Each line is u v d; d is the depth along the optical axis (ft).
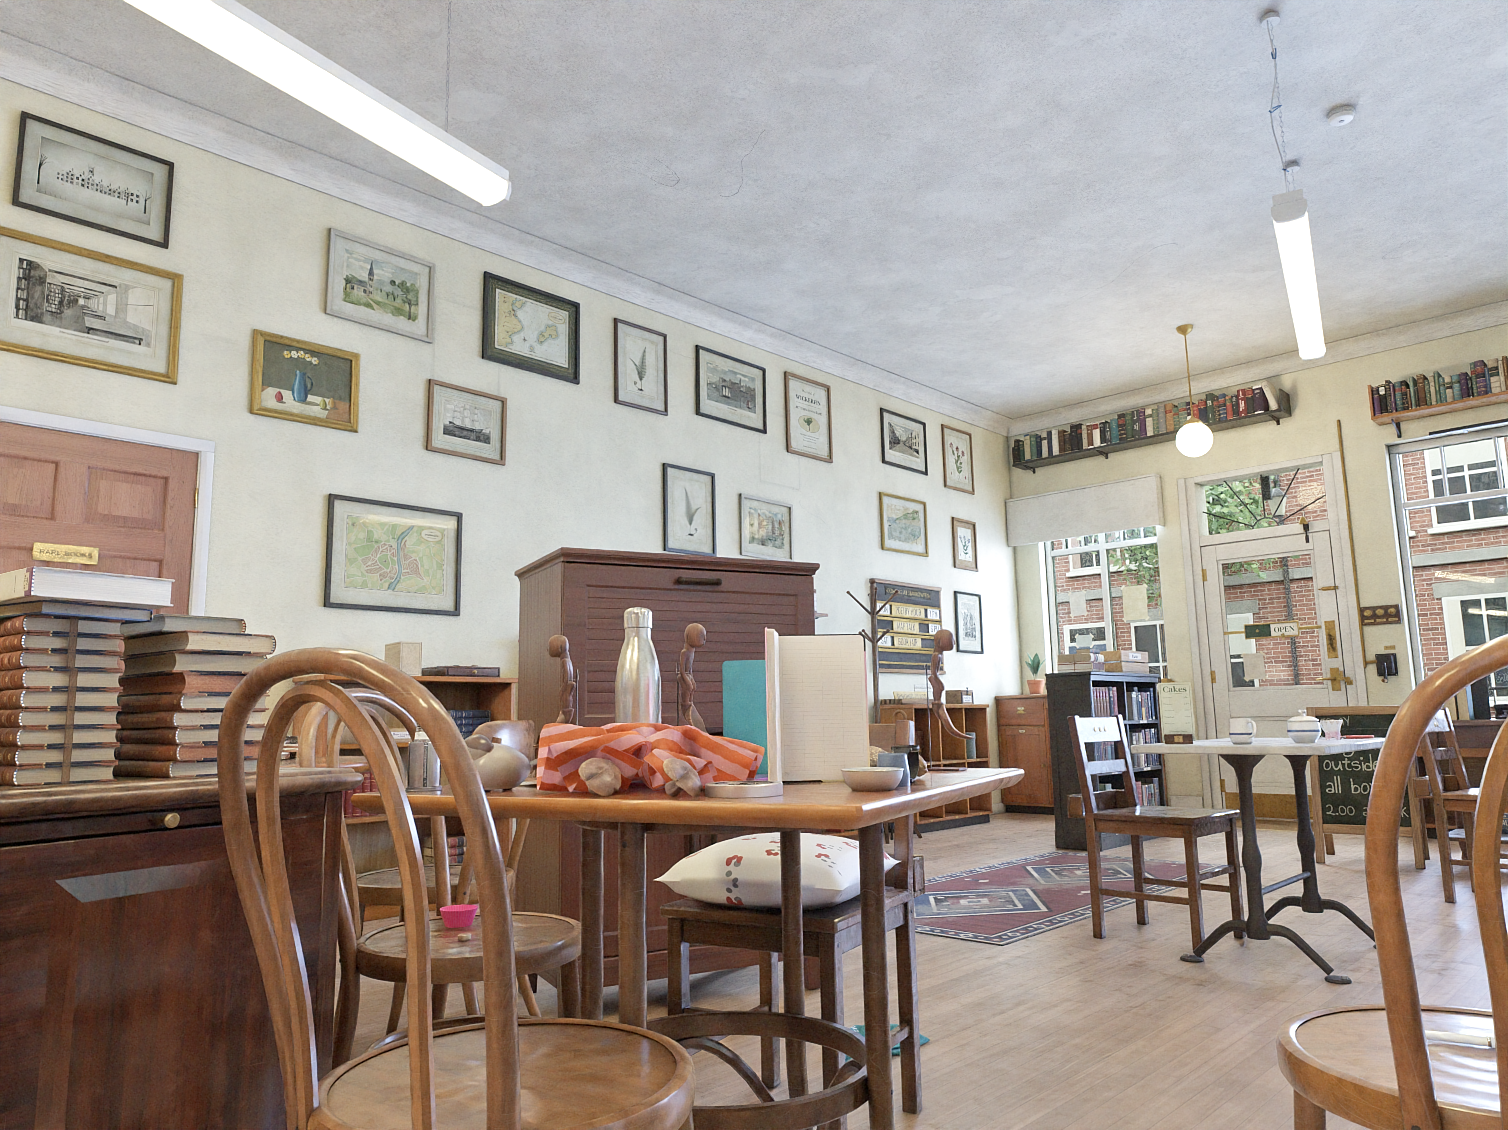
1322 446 25.450
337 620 15.788
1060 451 29.661
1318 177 17.354
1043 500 30.204
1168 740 11.479
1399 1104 3.233
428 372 17.433
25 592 3.836
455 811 4.315
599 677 9.755
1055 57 14.048
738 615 10.545
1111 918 13.696
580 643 9.705
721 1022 5.572
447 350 17.751
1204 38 13.712
